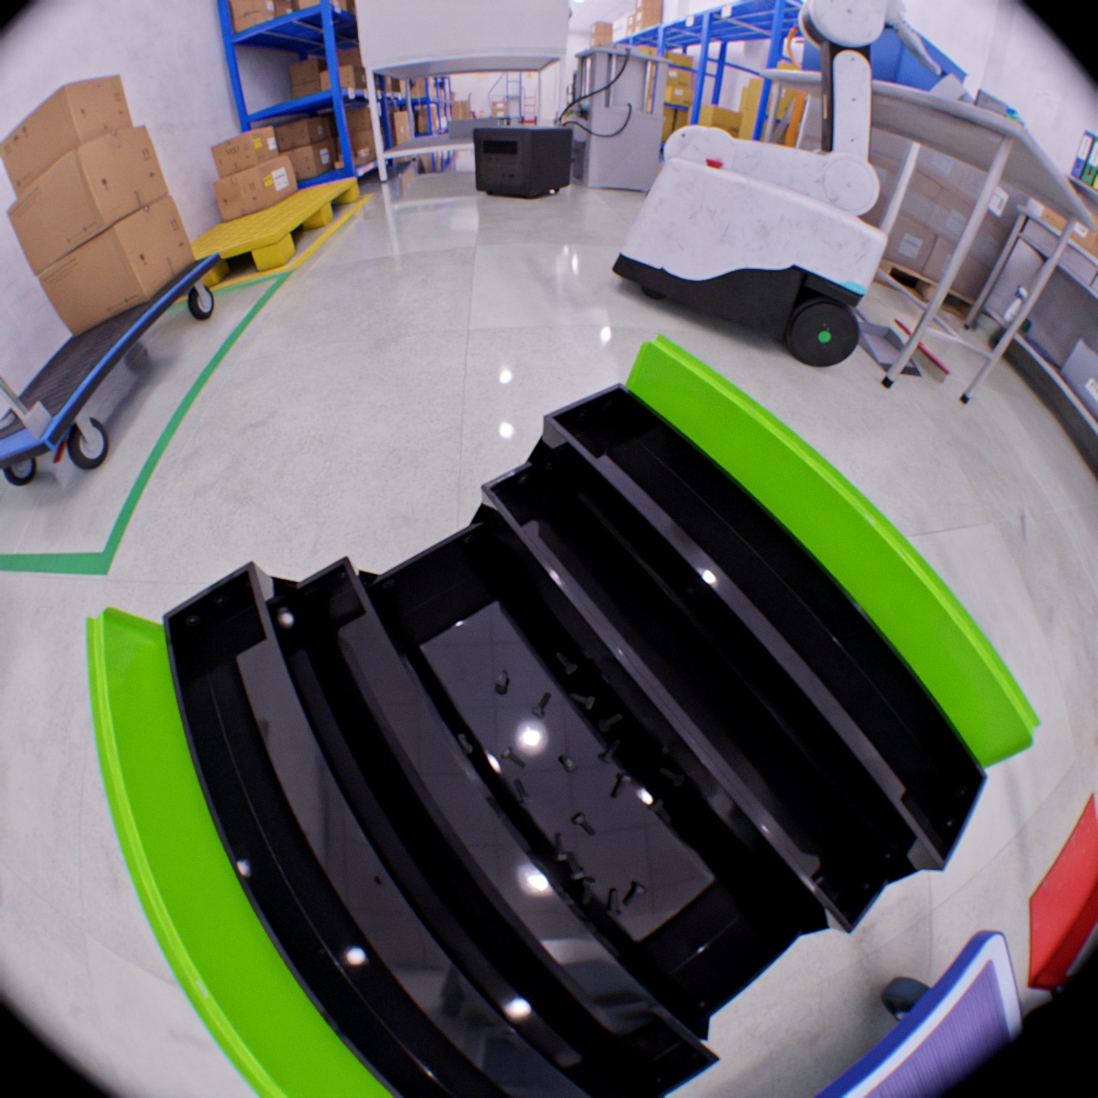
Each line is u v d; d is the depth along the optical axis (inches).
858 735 9.43
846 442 26.18
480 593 19.43
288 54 60.15
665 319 34.96
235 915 5.19
